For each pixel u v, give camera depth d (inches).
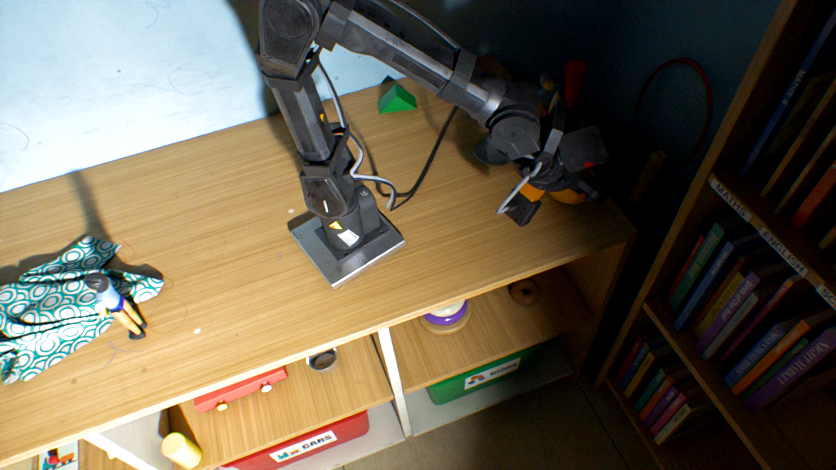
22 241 37.26
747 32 36.10
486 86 23.73
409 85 44.82
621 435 49.04
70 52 35.04
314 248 34.27
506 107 24.03
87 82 36.82
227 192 38.71
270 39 21.83
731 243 29.24
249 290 33.35
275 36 21.69
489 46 46.41
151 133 41.31
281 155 40.70
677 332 36.64
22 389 30.35
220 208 37.80
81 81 36.63
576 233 34.19
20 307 32.64
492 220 35.34
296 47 21.97
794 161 24.77
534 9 45.22
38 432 28.73
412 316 31.84
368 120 42.45
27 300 32.90
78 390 30.06
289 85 24.23
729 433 44.81
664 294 38.50
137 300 32.98
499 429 50.16
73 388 30.15
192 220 37.29
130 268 35.10
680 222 31.65
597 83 54.50
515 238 34.30
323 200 29.56
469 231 34.92
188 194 38.88
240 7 36.70
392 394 39.58
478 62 46.07
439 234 34.95
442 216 35.86
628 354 44.40
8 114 36.55
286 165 39.99
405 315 31.50
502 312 43.07
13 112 36.57
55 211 38.81
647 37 45.47
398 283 32.86
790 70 23.92
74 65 35.72
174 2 35.01
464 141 40.17
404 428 45.50
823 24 22.33
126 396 29.63
